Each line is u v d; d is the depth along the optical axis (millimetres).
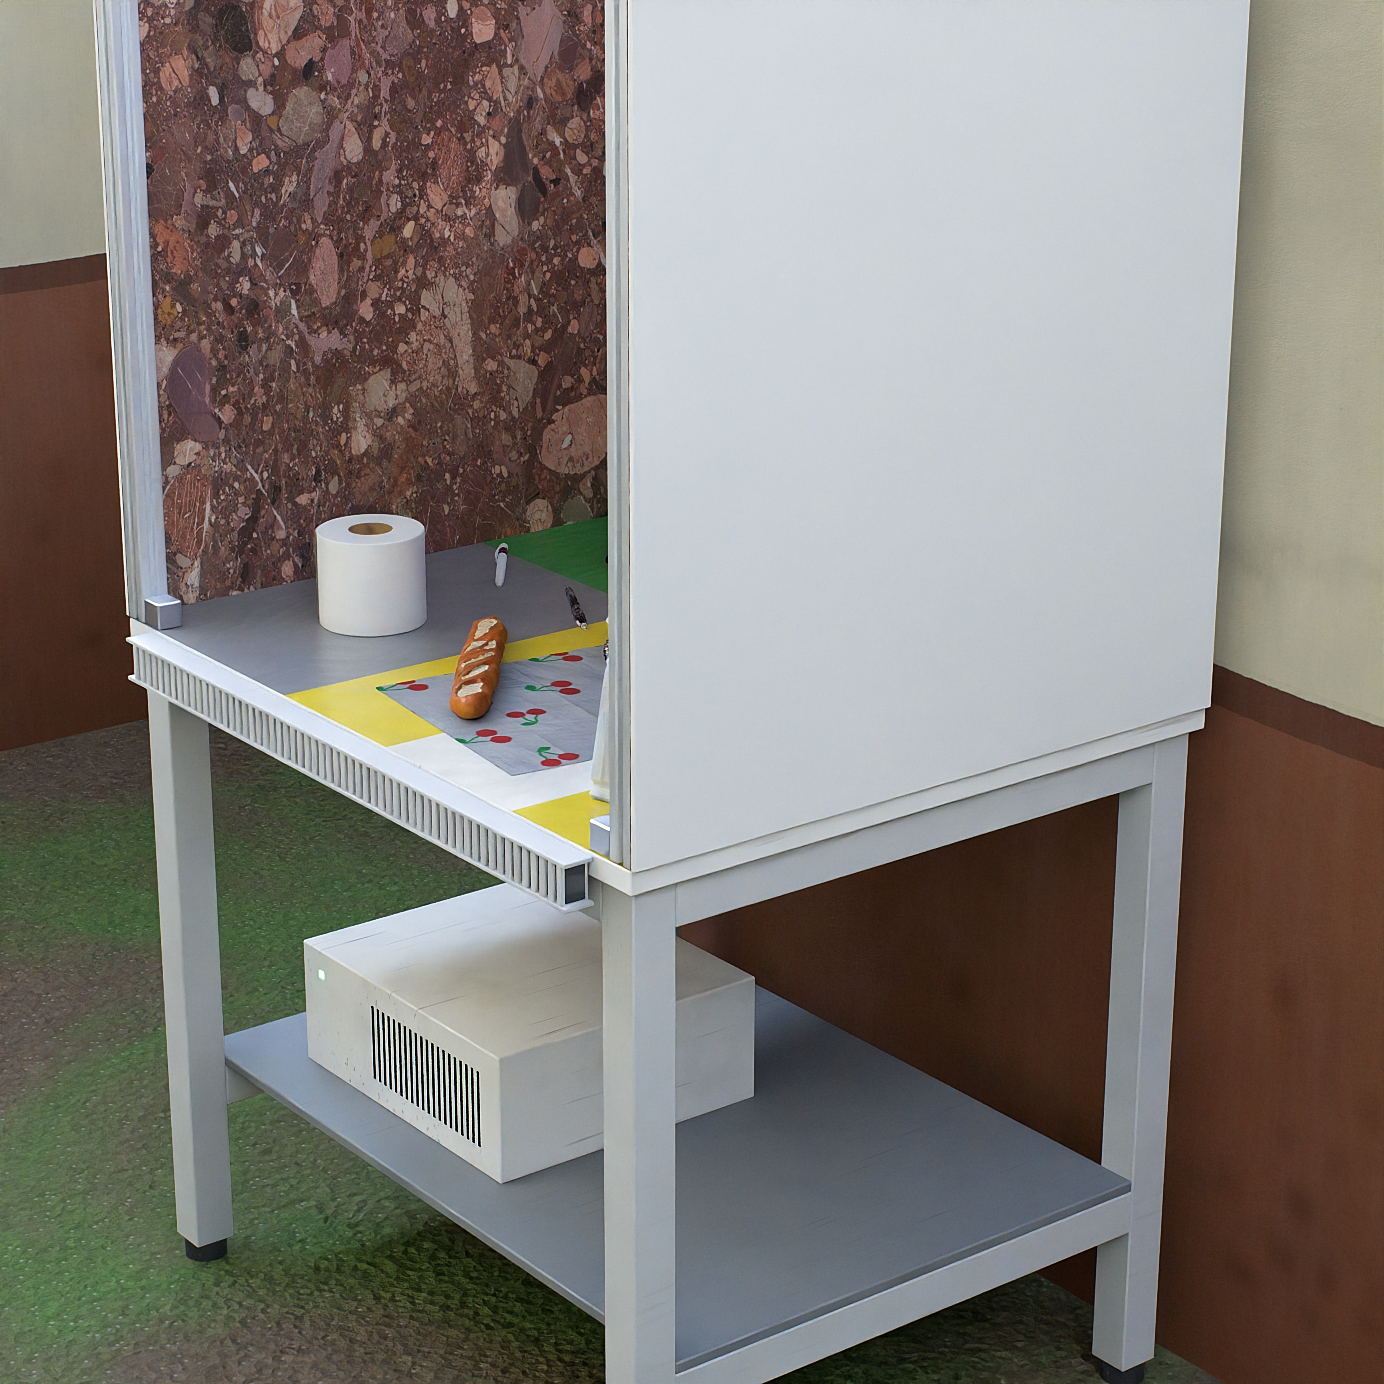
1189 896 3224
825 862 2856
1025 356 2821
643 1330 2870
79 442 4984
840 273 2668
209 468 3354
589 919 3497
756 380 2644
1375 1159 3089
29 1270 3532
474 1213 3165
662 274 2557
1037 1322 3435
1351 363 2918
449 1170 3248
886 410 2739
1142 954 3153
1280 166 2939
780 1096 3405
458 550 3563
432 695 3114
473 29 3410
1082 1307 3464
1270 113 2936
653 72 2501
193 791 3380
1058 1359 3365
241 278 3319
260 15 3253
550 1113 3236
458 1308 3460
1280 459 3010
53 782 4918
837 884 3682
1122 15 2786
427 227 3440
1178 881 3153
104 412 4996
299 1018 3581
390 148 3387
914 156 2684
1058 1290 3498
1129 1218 3242
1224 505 3080
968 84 2700
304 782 4921
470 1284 3507
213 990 3460
